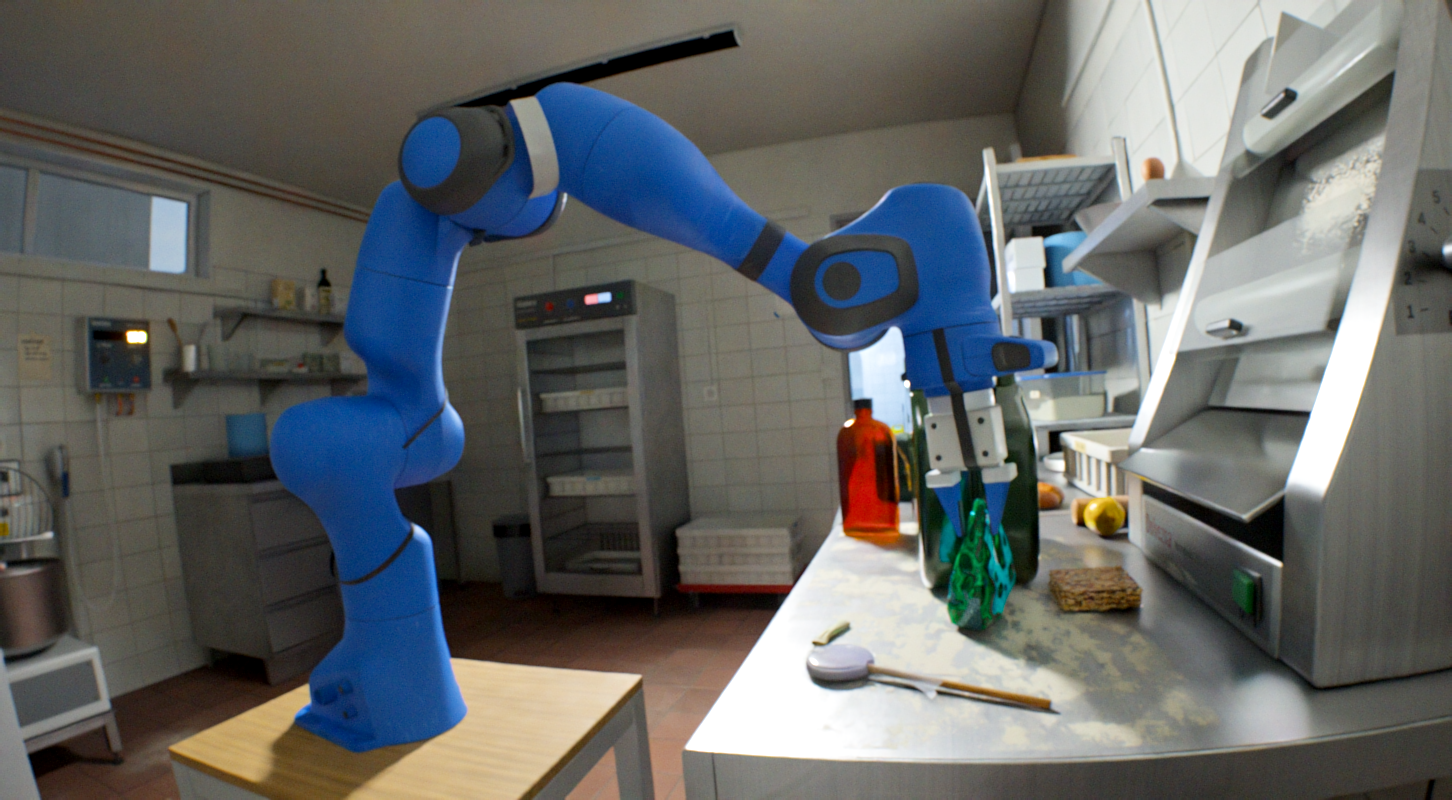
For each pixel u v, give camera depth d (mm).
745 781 400
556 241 4141
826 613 669
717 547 3423
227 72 2166
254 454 2739
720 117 3309
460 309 4373
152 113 2299
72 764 1668
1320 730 307
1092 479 1184
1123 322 1915
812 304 560
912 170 3506
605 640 3123
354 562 672
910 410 745
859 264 543
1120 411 2021
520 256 4201
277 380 3169
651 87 2910
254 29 1944
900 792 372
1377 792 652
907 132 3503
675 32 2449
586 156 591
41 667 1524
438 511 4493
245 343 3149
